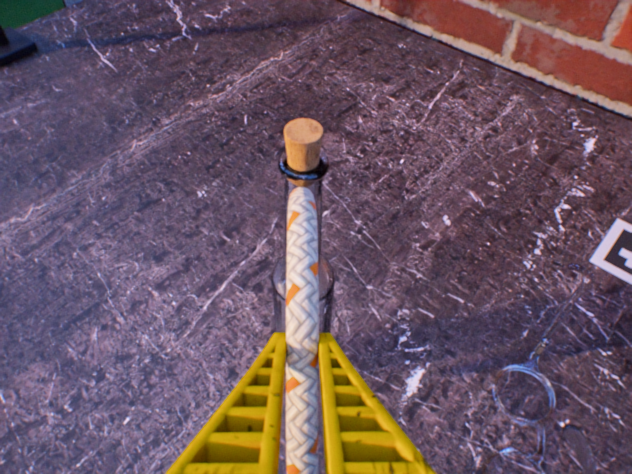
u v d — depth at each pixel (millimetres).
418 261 501
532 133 625
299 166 252
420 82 685
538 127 632
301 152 244
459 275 491
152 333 446
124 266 489
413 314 464
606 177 580
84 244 504
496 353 442
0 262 489
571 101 666
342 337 447
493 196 558
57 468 377
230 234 516
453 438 396
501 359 438
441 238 519
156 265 490
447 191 561
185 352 435
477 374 429
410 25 804
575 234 527
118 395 411
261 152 593
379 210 541
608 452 393
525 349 445
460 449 391
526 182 572
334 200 549
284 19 778
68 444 387
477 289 482
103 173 565
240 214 533
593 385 426
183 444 389
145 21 764
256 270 490
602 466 386
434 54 728
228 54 716
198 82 674
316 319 169
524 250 512
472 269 496
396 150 600
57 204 536
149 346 438
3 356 430
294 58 714
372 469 104
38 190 547
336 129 621
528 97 670
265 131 616
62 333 444
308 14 789
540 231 528
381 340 447
